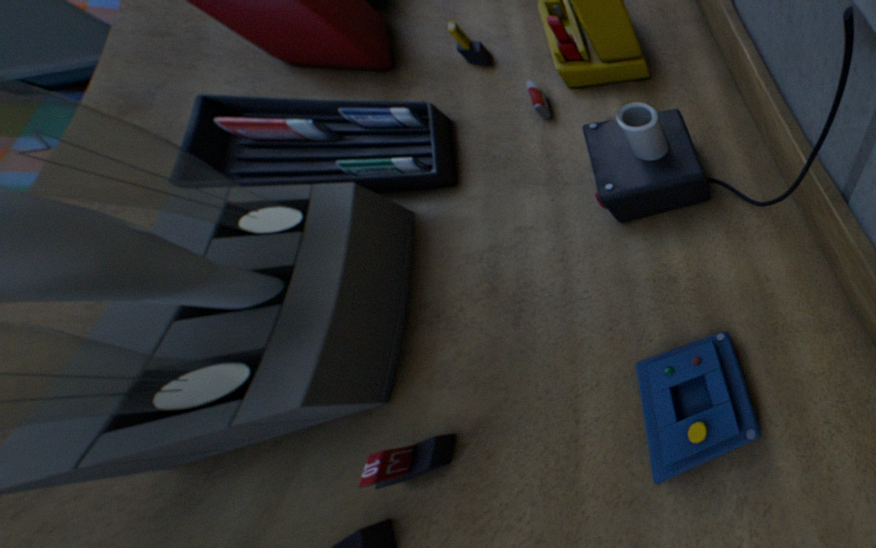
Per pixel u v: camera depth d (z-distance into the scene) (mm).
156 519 213
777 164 336
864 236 227
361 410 230
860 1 163
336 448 223
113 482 221
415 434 224
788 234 301
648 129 263
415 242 290
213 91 348
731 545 194
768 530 197
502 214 306
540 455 216
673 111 318
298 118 333
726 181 332
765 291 272
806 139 274
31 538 214
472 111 364
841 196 245
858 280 236
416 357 246
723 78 409
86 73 575
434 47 402
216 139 314
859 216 237
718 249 293
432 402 232
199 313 232
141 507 216
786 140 288
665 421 195
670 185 280
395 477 200
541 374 239
